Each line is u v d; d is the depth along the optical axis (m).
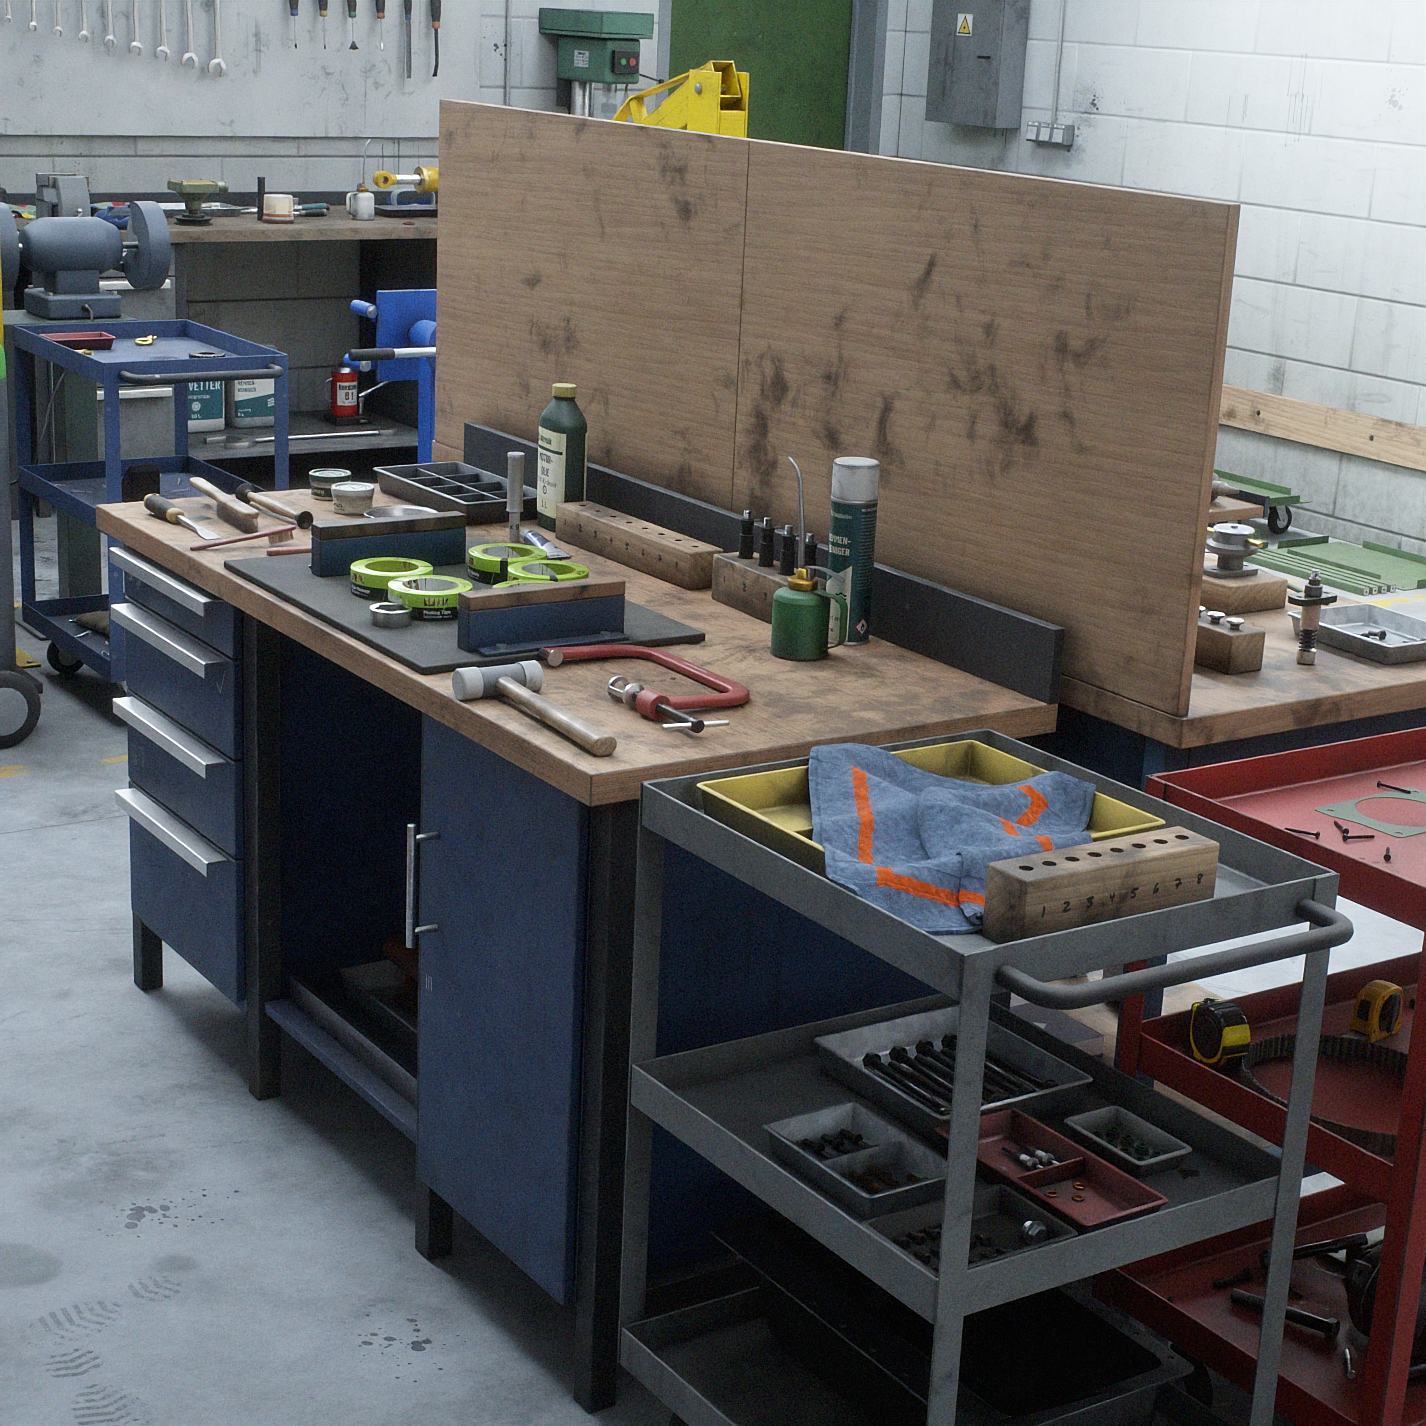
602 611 3.360
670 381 3.923
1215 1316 3.096
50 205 7.656
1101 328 3.082
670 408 3.932
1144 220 2.997
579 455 4.010
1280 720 3.142
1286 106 8.439
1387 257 8.151
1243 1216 2.648
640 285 3.964
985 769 2.959
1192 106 8.805
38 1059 4.025
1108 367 3.080
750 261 3.700
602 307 4.069
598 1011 2.957
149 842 4.137
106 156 8.427
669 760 2.889
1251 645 3.261
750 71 9.922
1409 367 8.129
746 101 6.386
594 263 4.074
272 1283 3.374
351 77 8.811
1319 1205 3.341
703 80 6.382
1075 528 3.166
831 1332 2.862
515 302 4.309
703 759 2.907
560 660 3.247
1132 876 2.496
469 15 8.998
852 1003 3.222
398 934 3.895
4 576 5.628
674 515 3.885
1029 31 9.471
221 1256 3.438
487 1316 3.316
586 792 2.838
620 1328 2.965
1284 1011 3.195
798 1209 2.606
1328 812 2.991
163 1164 3.693
